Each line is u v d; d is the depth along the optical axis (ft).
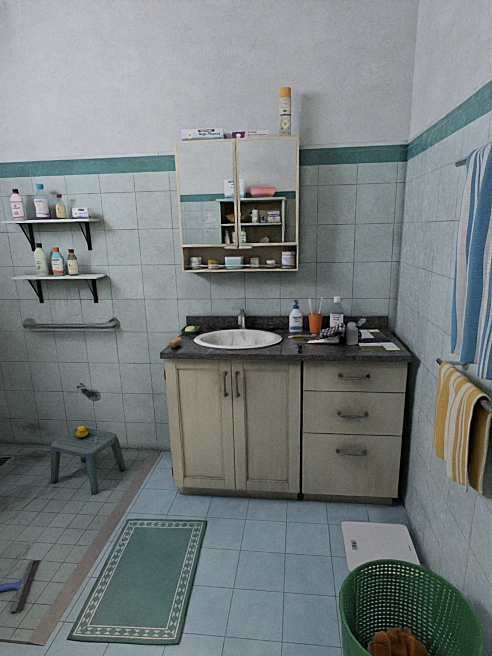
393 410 6.266
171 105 7.008
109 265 7.815
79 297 8.047
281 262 7.419
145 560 5.800
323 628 4.784
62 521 6.593
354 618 4.202
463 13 4.548
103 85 7.051
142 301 7.921
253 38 6.619
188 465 6.950
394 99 6.609
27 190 7.632
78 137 7.314
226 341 7.443
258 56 6.675
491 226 3.161
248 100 6.854
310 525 6.441
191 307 7.840
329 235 7.224
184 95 6.946
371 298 7.415
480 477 3.610
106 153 7.329
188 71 6.847
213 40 6.690
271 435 6.634
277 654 4.505
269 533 6.293
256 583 5.412
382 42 6.432
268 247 7.379
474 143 4.182
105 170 7.378
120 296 7.946
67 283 8.002
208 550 5.987
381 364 6.108
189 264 7.592
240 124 6.960
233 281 7.622
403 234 6.959
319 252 7.316
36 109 7.275
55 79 7.114
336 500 6.953
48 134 7.360
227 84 6.829
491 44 3.883
